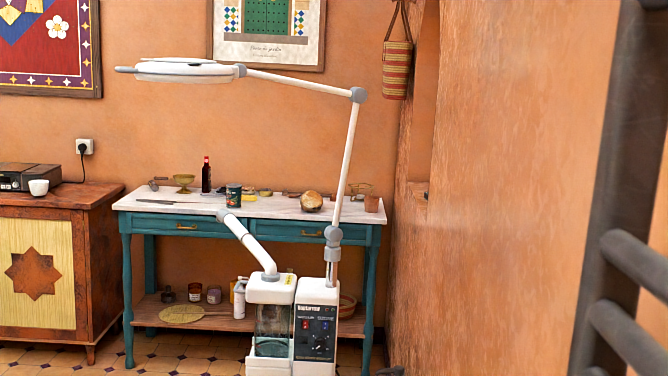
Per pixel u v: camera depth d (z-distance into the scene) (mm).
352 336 2791
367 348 2798
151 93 2964
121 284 3141
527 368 840
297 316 1464
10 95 2981
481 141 1193
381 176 3028
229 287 3171
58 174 2923
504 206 1001
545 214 800
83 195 2780
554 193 770
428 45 2330
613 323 385
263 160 3024
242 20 2871
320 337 1471
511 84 999
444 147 1618
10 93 2956
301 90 2946
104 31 2906
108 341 3104
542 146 826
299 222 2654
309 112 2968
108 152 3031
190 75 1147
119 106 2981
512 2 1020
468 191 1289
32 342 3054
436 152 1750
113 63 2937
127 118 2992
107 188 2935
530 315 839
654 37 377
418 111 2408
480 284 1139
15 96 2981
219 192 2918
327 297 1454
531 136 877
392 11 2860
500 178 1036
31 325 2805
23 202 2657
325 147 3003
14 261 2737
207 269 3152
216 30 2884
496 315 1016
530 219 861
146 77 1160
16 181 2758
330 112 2966
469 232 1257
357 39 2890
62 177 3063
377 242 2685
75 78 2945
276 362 1493
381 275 3138
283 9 2857
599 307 407
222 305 3026
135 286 3180
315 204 2673
